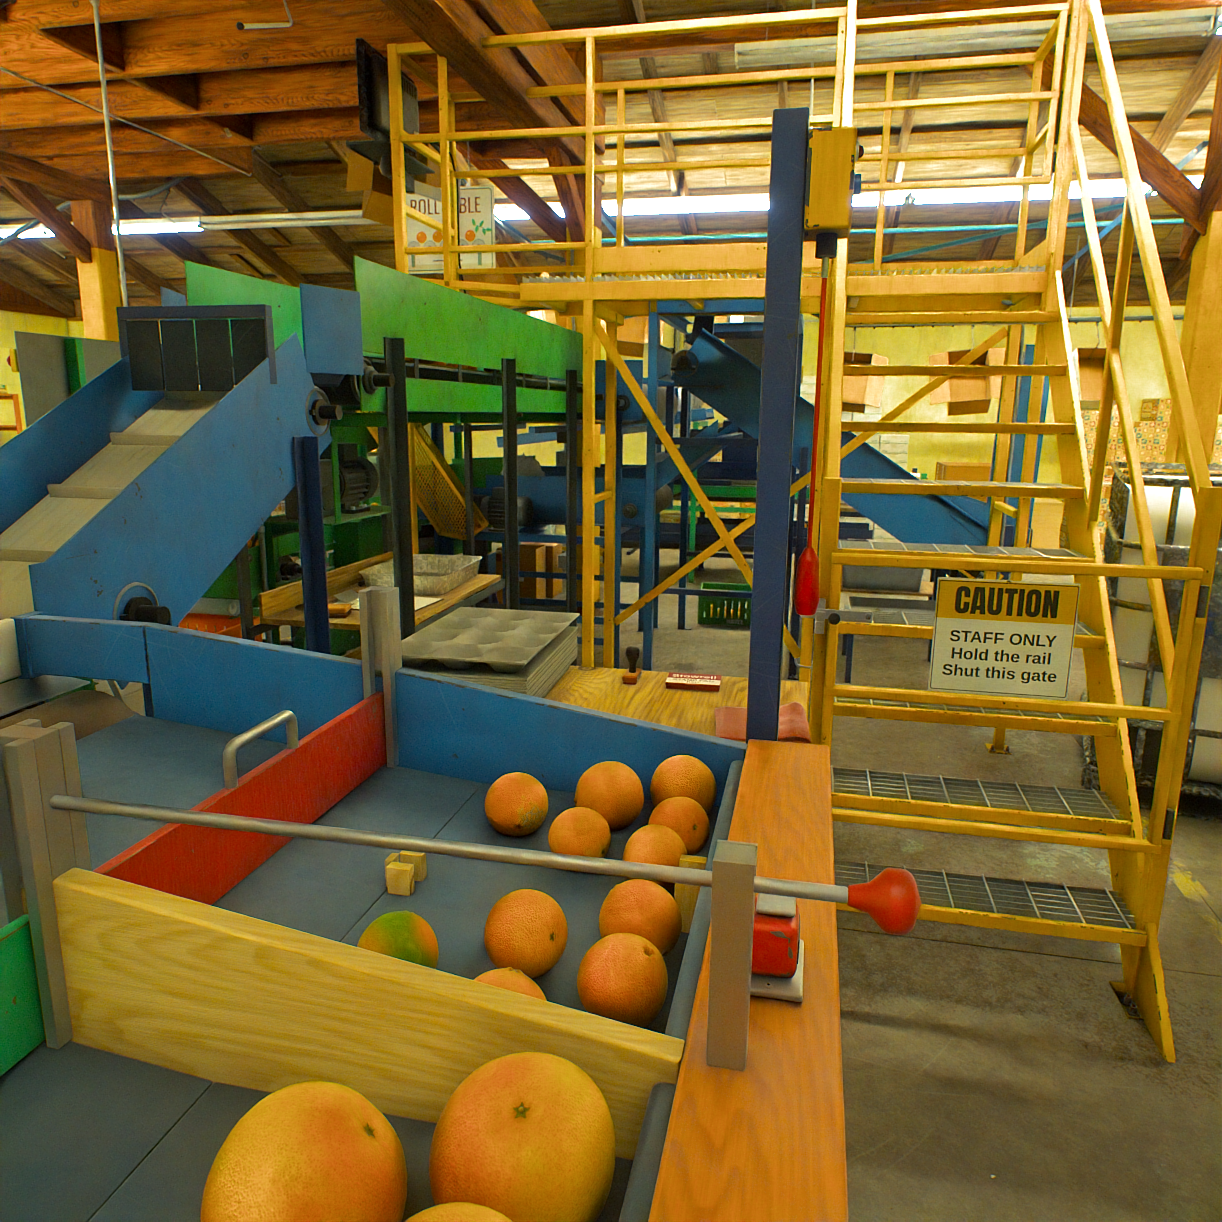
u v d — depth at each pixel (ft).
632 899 2.574
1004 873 9.168
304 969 2.048
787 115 3.269
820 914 2.439
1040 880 9.037
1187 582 6.368
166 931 2.113
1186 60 18.443
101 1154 1.942
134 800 3.450
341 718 3.581
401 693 3.926
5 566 5.220
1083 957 7.757
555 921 2.538
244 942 2.069
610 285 12.353
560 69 15.163
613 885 3.083
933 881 7.734
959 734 13.148
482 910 2.921
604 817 3.380
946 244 19.708
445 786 3.850
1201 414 16.866
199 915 2.109
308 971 2.046
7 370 33.054
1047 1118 5.975
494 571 20.307
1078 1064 6.476
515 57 14.564
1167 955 7.798
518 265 28.463
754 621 3.678
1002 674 6.746
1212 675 10.060
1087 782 11.028
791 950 2.097
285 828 2.007
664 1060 1.891
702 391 15.293
